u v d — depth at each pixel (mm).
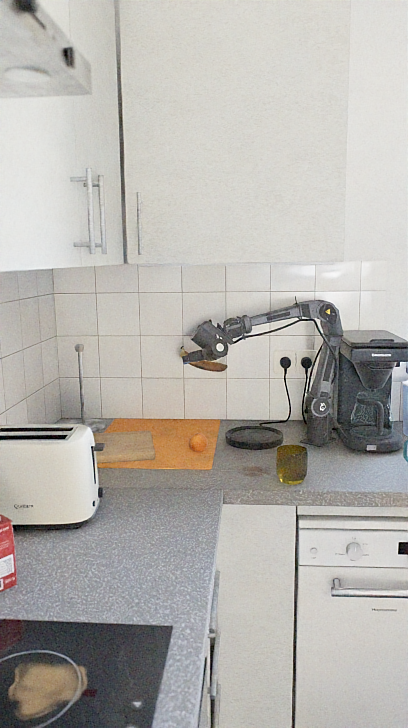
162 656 810
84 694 739
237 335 1648
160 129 1540
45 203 993
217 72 1502
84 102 1222
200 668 794
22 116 890
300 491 1395
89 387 2031
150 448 1646
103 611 925
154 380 2008
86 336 1997
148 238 1596
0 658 808
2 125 818
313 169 1530
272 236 1570
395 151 1815
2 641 844
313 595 1469
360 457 1620
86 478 1211
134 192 1576
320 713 1532
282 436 1747
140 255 1607
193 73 1507
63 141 1087
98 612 923
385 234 1864
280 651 1525
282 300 1923
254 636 1522
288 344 1949
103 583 1006
